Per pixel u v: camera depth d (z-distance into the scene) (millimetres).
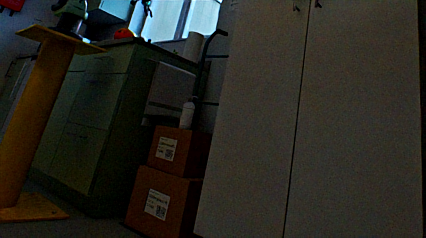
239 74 1188
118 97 1427
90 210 1326
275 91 1056
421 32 908
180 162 1233
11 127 1250
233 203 986
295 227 839
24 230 1035
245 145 1045
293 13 1142
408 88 803
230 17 2044
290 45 1093
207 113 1832
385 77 850
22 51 2808
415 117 766
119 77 1486
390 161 762
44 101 1323
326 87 947
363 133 828
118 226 1252
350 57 937
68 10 1443
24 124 1261
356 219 758
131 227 1245
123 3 2937
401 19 885
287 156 936
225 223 975
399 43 862
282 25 1152
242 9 1324
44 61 1352
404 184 725
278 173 932
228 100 1171
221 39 2013
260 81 1113
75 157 1452
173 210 1154
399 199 720
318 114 928
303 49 1053
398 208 714
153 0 3095
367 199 760
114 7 2855
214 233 985
